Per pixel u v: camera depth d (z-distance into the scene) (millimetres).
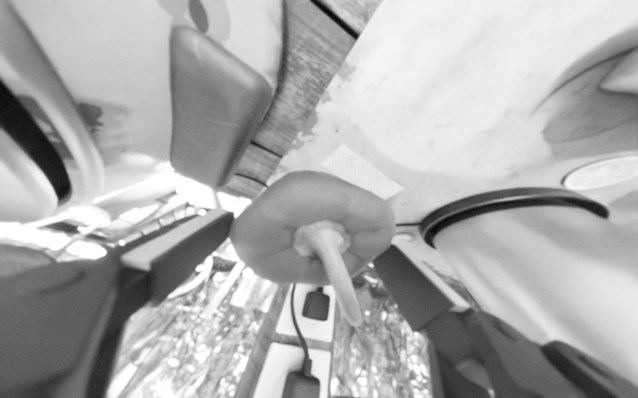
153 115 52
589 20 89
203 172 79
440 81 118
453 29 99
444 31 100
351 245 73
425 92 125
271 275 66
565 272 118
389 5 95
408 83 122
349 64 119
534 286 123
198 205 1654
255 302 1665
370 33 105
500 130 137
